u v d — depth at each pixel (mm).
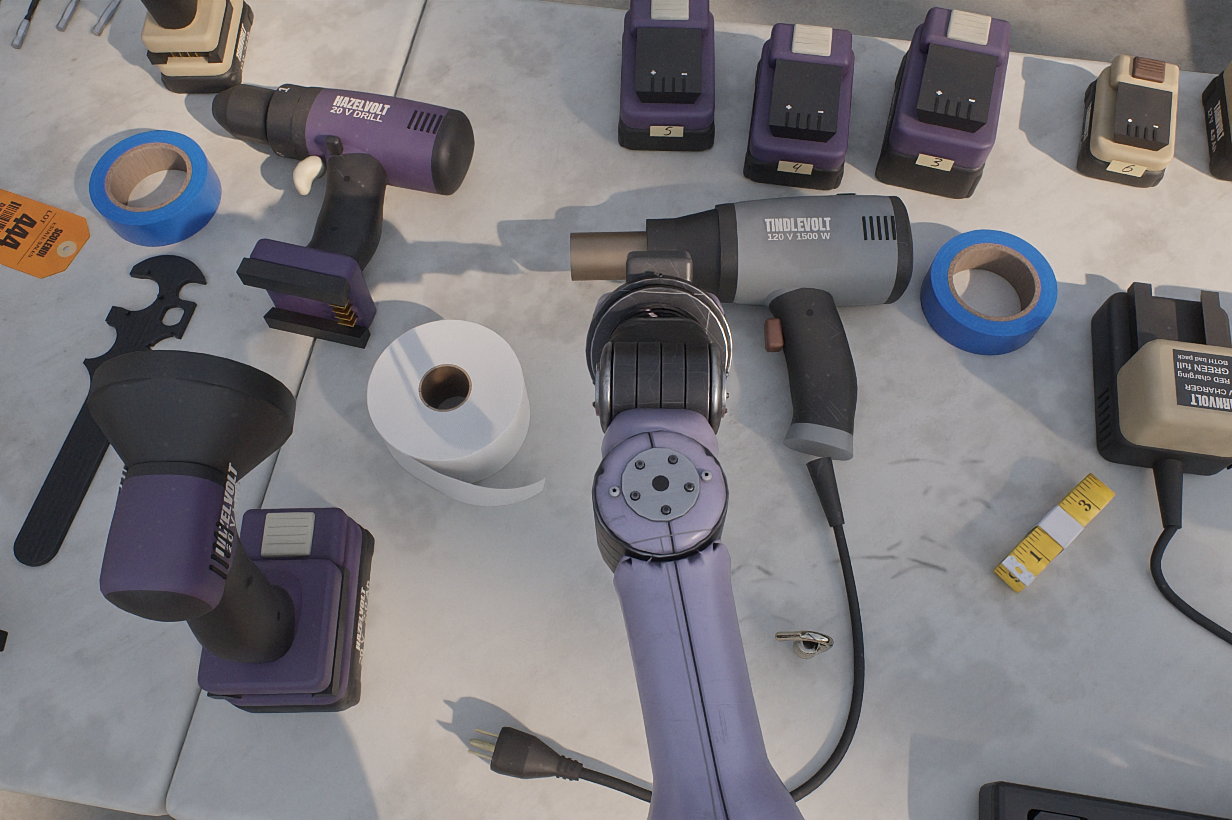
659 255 475
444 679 624
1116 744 604
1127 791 592
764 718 612
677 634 330
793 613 640
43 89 834
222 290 748
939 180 759
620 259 697
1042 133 803
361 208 718
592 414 701
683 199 779
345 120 741
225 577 447
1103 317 700
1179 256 752
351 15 866
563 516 669
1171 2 1860
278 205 781
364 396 709
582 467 684
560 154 799
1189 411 611
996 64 734
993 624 635
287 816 591
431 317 736
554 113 817
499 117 816
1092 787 593
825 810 590
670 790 318
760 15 1857
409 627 638
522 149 801
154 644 636
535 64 840
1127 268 748
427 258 758
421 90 829
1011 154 794
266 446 472
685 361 375
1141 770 597
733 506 671
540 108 819
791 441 667
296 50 849
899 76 797
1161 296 737
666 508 335
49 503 672
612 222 770
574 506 672
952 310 700
